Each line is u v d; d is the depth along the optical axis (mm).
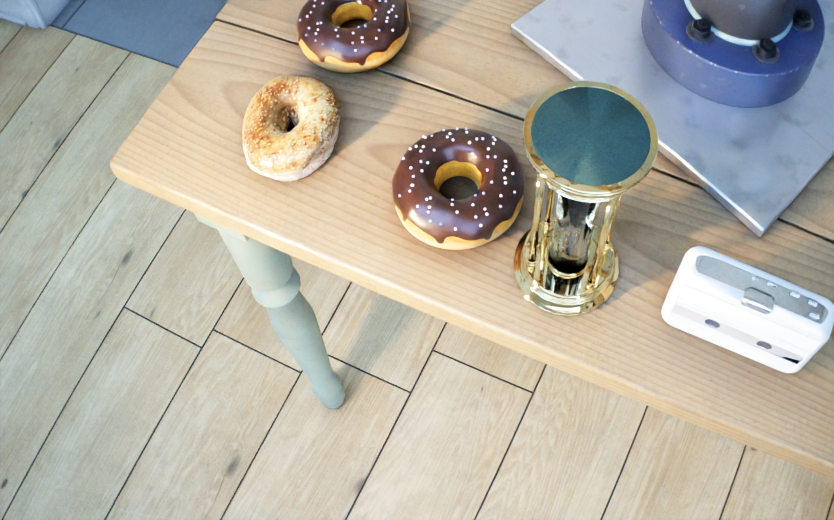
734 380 588
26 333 1510
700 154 665
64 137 1727
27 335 1508
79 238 1602
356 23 772
